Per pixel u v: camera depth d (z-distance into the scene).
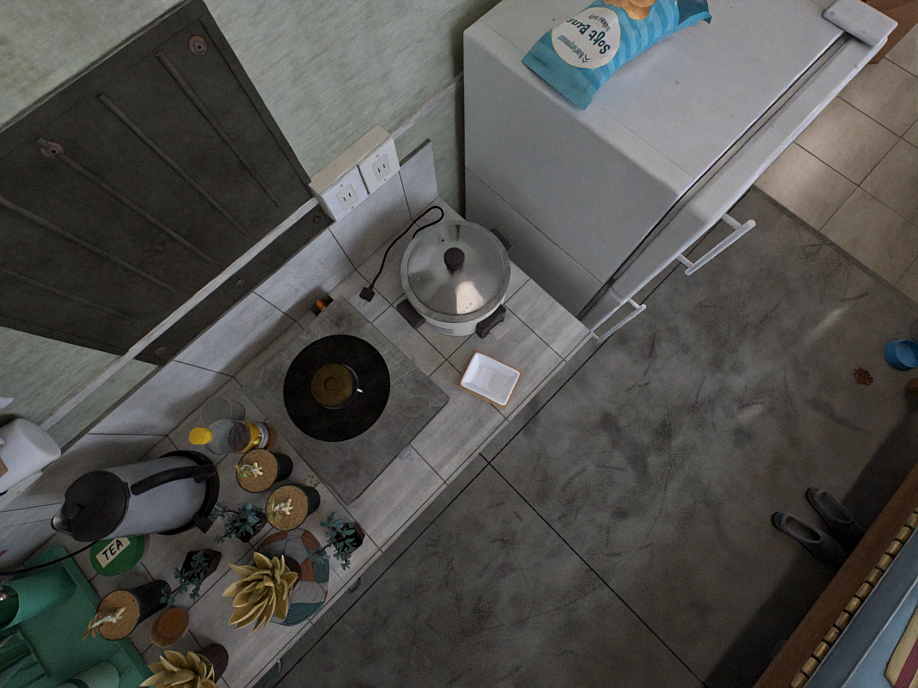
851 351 1.710
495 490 1.616
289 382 0.839
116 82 0.401
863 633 1.097
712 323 1.757
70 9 0.346
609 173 0.646
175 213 0.548
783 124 0.603
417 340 0.948
